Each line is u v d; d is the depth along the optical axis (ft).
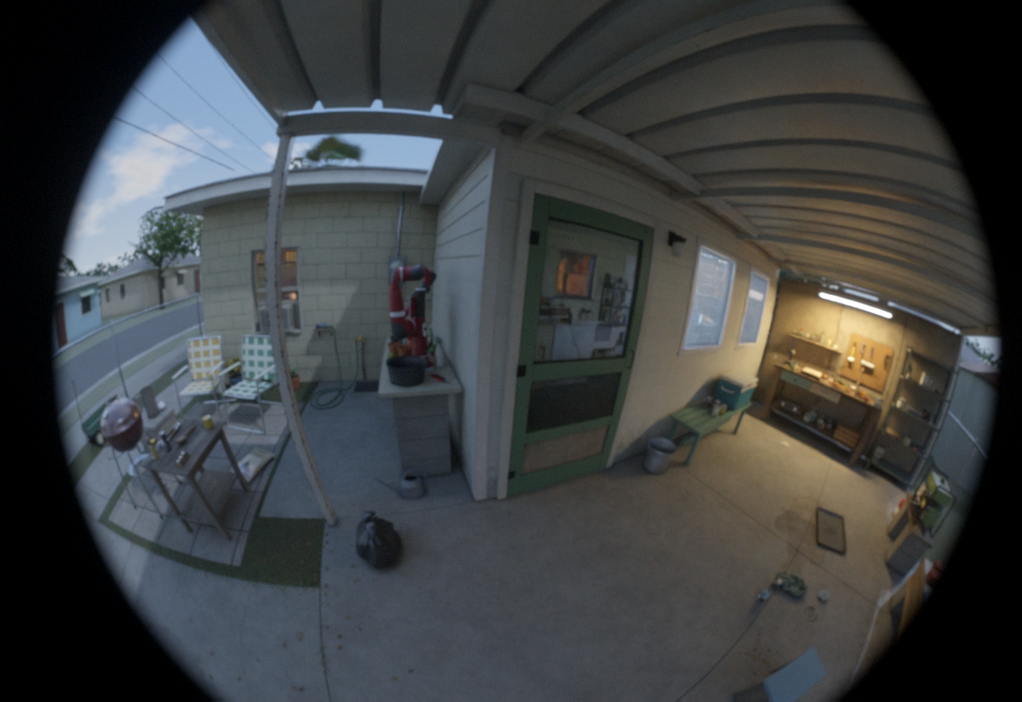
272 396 8.348
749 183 3.742
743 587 3.157
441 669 2.090
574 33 1.580
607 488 6.652
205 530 2.368
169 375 6.683
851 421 6.972
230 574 1.946
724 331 8.583
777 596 2.583
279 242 2.849
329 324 10.023
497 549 4.658
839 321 7.807
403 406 5.679
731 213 5.440
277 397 8.385
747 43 0.880
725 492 6.159
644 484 6.785
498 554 4.540
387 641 2.329
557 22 1.350
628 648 2.536
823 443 7.822
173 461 1.978
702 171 4.052
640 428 7.791
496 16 1.295
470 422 5.735
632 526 5.348
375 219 9.639
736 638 2.098
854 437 6.669
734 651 1.848
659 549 4.625
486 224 4.249
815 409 8.717
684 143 3.252
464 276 5.769
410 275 5.695
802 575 2.752
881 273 3.848
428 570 3.917
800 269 9.205
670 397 8.077
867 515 3.185
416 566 3.942
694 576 3.779
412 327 6.339
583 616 3.257
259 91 1.194
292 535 3.600
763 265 9.185
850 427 6.712
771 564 3.442
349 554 3.749
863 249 3.430
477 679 2.021
